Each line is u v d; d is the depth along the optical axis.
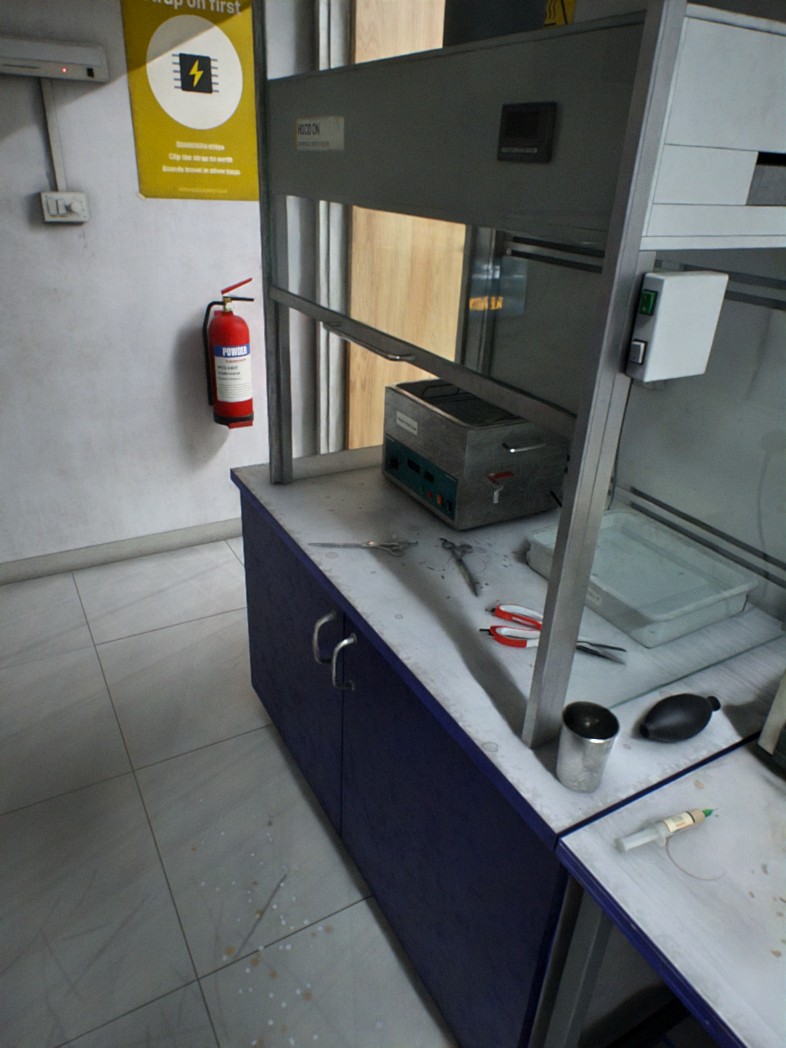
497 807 0.965
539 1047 1.088
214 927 1.488
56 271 2.267
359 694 1.330
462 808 1.055
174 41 2.161
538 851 0.897
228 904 1.535
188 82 2.224
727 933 0.721
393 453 1.640
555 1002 0.968
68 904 1.519
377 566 1.345
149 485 2.722
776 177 0.721
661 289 0.661
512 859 0.957
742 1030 0.640
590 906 0.855
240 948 1.450
